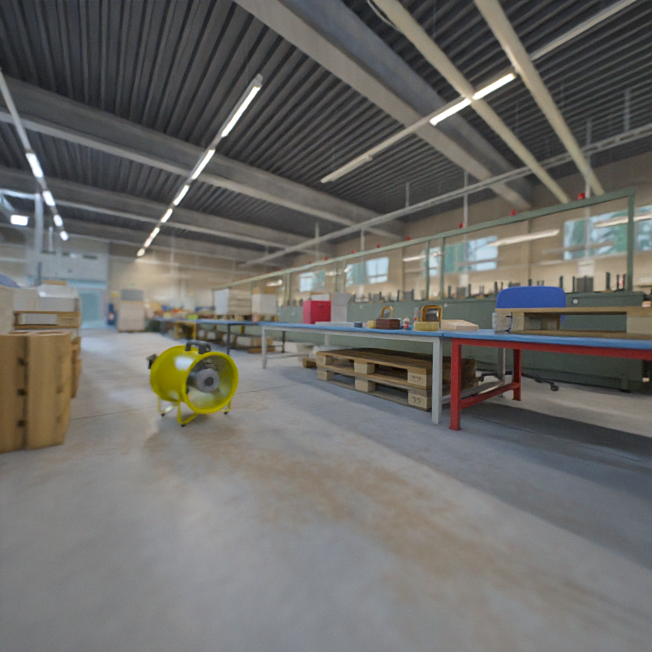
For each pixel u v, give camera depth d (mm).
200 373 1618
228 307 5160
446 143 5887
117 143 6281
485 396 1814
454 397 1596
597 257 7770
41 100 5577
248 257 18473
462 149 6125
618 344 1076
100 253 15212
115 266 15691
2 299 1781
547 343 1270
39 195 8918
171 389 1637
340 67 4148
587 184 6128
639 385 2456
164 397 1805
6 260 12442
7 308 1893
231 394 1741
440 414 1686
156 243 15211
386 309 2309
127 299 16048
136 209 10607
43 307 4116
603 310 1301
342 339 5415
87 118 6019
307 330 2717
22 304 2237
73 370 2074
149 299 16716
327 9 3865
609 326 2596
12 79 5264
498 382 2231
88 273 14910
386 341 4592
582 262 6171
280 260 19960
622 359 2530
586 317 2719
